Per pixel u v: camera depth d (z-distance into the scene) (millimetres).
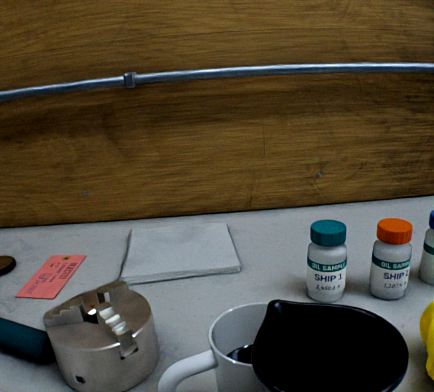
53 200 704
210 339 270
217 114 668
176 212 724
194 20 613
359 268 514
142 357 343
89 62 626
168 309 458
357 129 688
